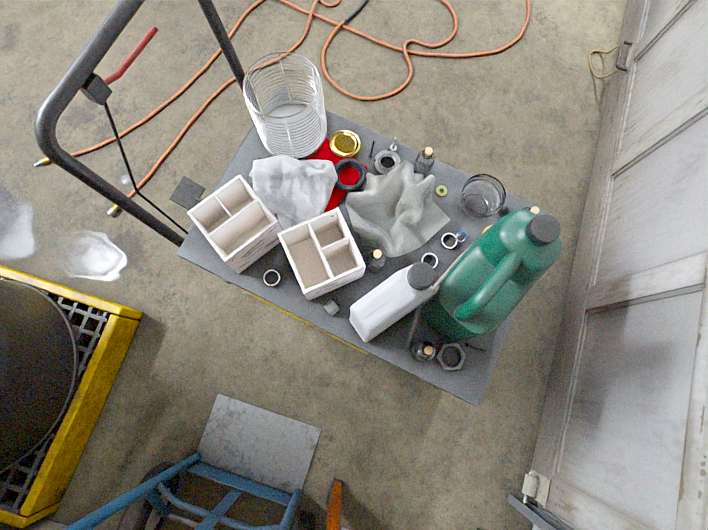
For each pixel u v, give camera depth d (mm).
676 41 1353
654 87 1392
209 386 1436
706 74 1150
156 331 1473
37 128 600
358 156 981
